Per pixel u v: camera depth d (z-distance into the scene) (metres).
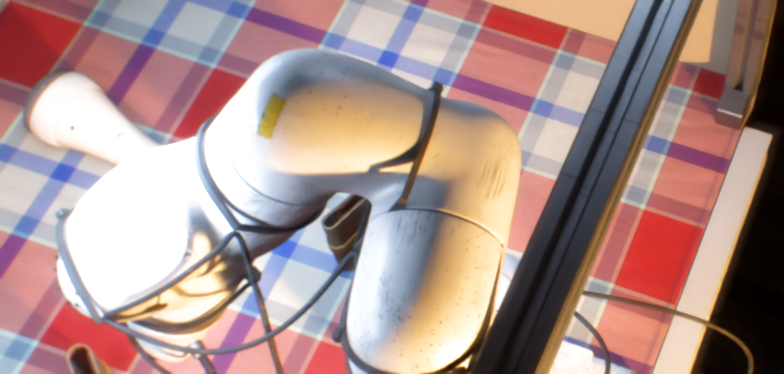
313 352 1.195
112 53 1.353
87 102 1.253
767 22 1.199
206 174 0.750
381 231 0.709
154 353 0.965
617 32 1.347
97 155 1.265
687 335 1.206
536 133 1.309
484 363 0.600
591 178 0.655
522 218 1.262
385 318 0.682
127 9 1.380
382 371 0.693
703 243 1.252
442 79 1.340
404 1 1.387
